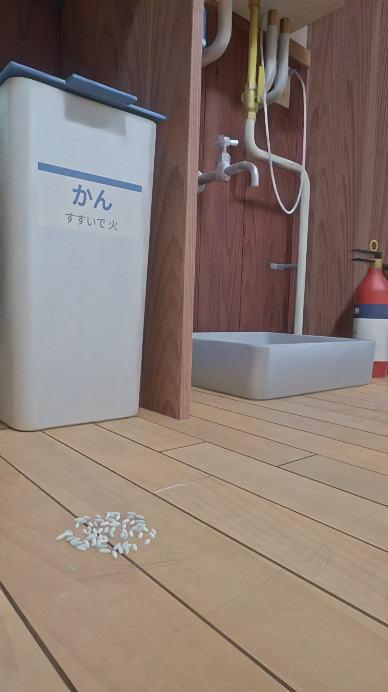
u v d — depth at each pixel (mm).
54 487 419
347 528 358
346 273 1381
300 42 1447
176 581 281
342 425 688
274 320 1469
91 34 855
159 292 716
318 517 376
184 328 677
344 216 1381
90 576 283
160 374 720
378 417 751
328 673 213
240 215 1331
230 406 798
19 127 546
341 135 1381
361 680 210
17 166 552
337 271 1404
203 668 213
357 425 691
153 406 737
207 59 1147
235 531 347
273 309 1461
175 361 690
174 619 246
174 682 205
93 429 620
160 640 230
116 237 639
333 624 247
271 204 1413
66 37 933
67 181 586
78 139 589
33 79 554
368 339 1216
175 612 252
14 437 571
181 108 663
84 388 634
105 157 615
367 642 234
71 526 346
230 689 202
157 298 720
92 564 296
